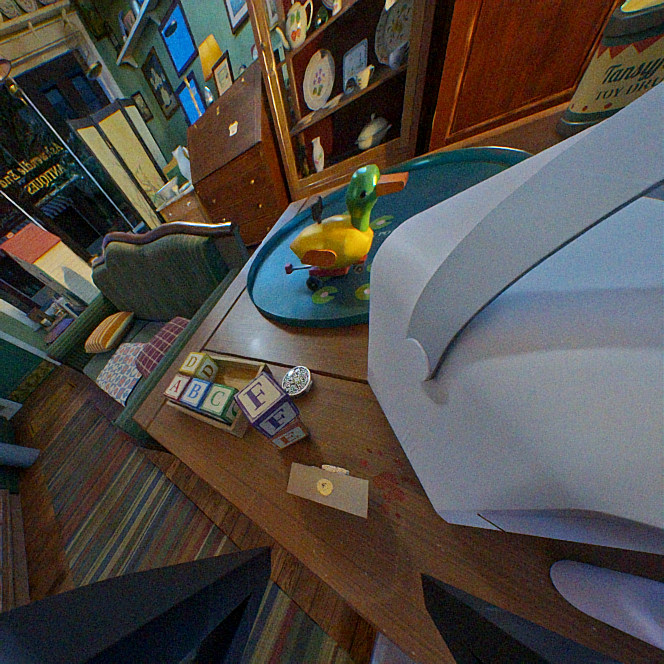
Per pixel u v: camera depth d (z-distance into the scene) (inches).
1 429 106.22
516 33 30.96
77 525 53.70
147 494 48.60
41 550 55.16
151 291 45.04
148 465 53.42
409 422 4.97
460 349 2.56
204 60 105.68
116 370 50.94
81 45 111.27
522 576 4.80
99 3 117.44
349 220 10.21
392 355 4.61
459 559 5.33
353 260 11.10
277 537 7.38
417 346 3.17
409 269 3.28
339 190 18.23
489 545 5.23
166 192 92.58
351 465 7.51
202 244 28.08
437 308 2.61
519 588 4.74
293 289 14.51
